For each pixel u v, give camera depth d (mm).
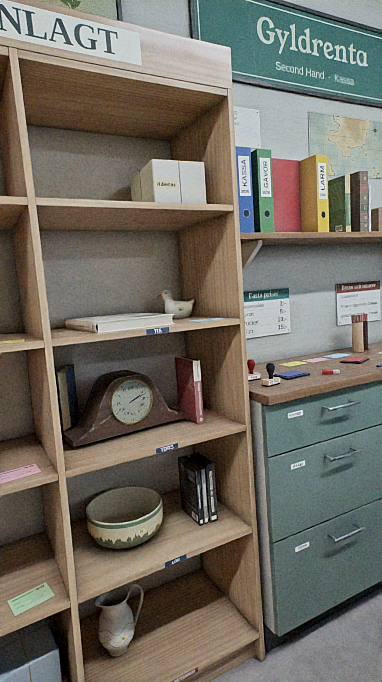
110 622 1355
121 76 1096
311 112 1893
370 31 2015
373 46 2031
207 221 1417
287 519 1391
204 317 1462
